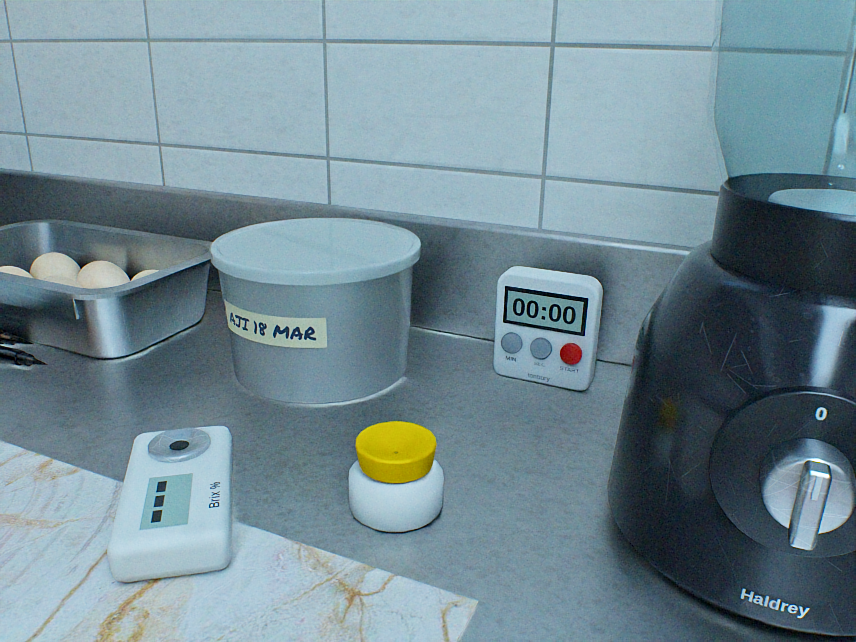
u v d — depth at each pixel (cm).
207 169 70.7
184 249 65.7
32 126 79.0
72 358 57.0
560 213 57.5
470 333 62.0
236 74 65.7
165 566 33.0
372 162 63.0
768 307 28.5
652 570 34.9
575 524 38.2
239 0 63.1
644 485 33.6
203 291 63.4
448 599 32.8
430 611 32.0
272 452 44.5
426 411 49.8
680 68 50.4
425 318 63.4
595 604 32.7
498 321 53.6
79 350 56.9
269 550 35.7
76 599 32.2
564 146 55.6
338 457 44.1
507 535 37.3
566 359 51.8
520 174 57.8
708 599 31.3
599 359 57.9
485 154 58.5
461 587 33.7
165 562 32.9
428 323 63.4
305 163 65.8
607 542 36.9
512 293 52.2
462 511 39.2
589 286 49.8
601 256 55.0
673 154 52.5
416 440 38.9
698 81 50.2
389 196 63.4
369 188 63.9
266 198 67.3
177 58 67.9
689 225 53.7
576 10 52.0
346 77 61.3
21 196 80.2
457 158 59.6
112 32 70.1
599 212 56.2
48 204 78.8
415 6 56.8
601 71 52.7
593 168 55.3
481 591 33.4
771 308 28.4
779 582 29.3
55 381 53.1
